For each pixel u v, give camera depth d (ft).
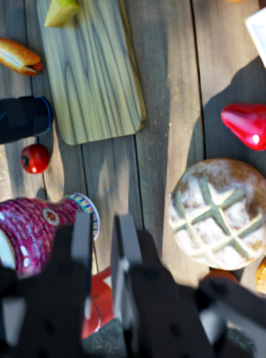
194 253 1.768
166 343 0.220
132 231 0.414
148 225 2.214
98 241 2.511
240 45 1.633
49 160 2.580
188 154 1.941
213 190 1.600
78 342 0.213
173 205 1.737
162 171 2.065
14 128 2.267
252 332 0.273
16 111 2.249
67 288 0.292
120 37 1.953
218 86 1.751
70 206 2.355
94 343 6.985
